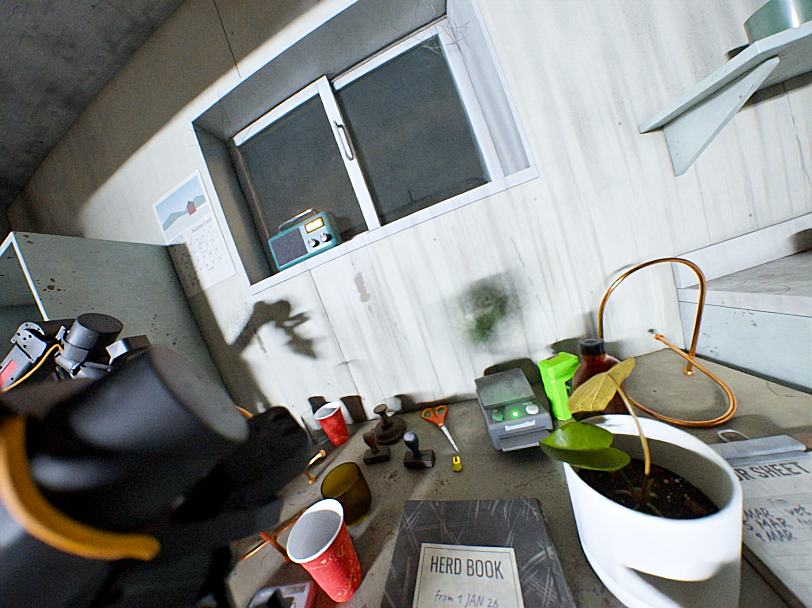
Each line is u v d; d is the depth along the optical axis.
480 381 0.493
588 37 0.414
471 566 0.230
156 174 0.687
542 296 0.529
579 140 0.455
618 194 0.458
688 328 0.459
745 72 0.277
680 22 0.375
